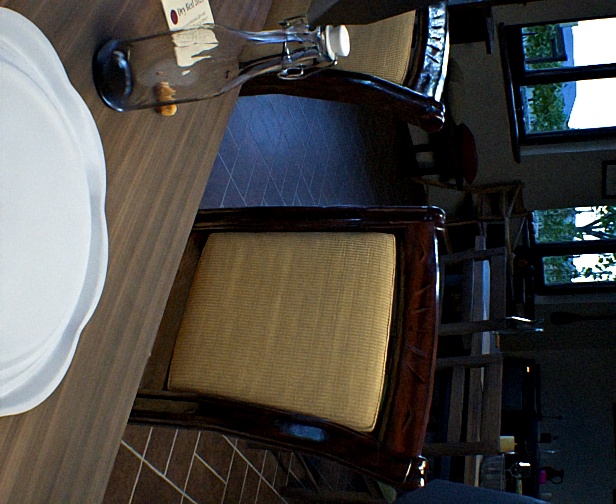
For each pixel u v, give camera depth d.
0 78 0.417
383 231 1.131
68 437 0.506
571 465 6.675
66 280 0.471
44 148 0.456
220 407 0.958
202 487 2.235
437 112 1.211
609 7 4.270
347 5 0.082
